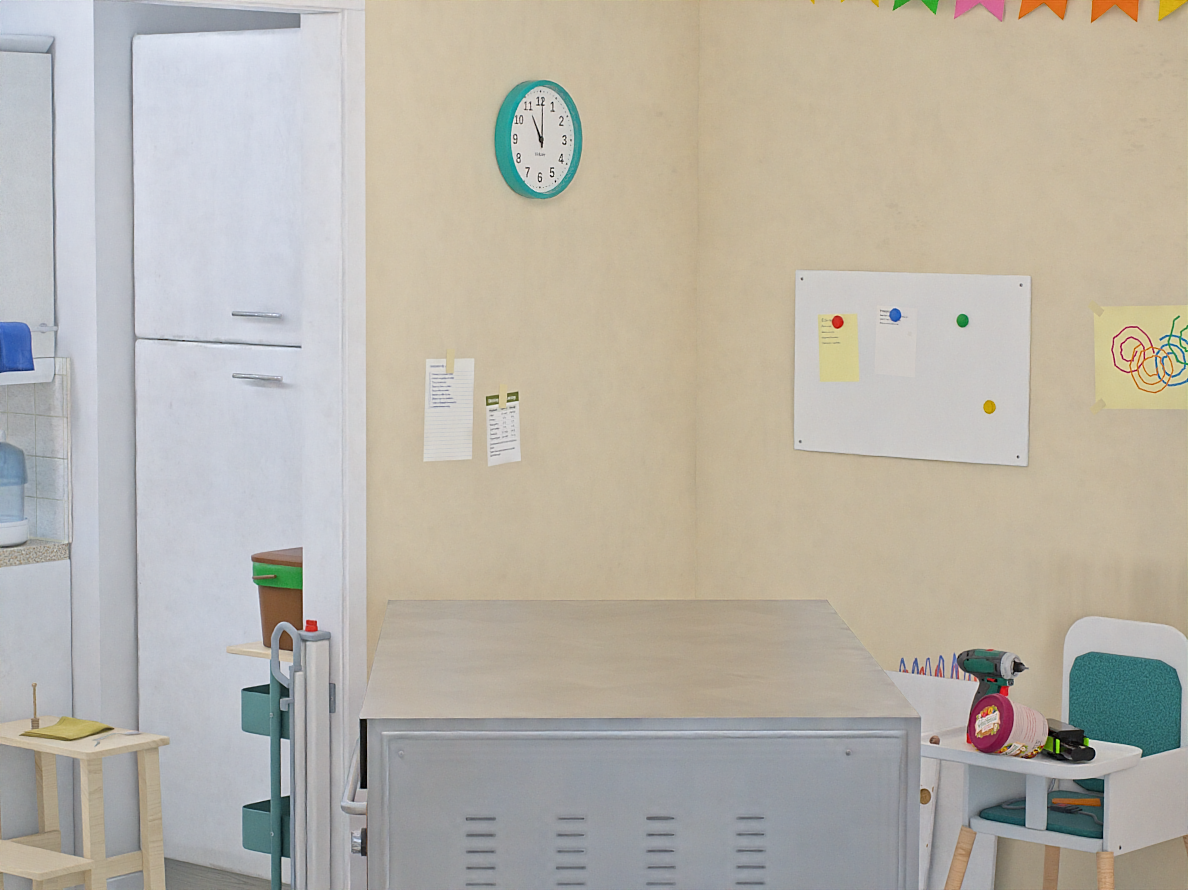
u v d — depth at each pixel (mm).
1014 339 6215
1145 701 5909
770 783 4285
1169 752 5772
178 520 7030
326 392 5898
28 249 7019
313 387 5920
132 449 7123
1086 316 6115
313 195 5885
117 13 7003
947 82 6291
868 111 6423
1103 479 6115
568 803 4277
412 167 5997
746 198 6646
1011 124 6198
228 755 6974
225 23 7273
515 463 6299
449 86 6068
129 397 7106
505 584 6297
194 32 7196
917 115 6344
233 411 6886
